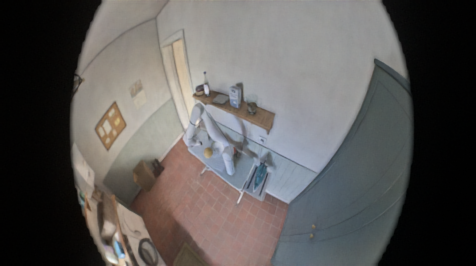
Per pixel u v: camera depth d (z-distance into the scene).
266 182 1.048
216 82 1.068
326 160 0.773
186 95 2.196
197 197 1.664
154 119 1.705
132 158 1.251
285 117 0.843
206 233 1.269
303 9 0.350
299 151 0.930
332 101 0.529
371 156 0.206
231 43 0.742
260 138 1.134
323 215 0.516
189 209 1.494
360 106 0.368
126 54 0.688
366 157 0.250
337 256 0.159
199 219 1.409
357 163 0.329
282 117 0.861
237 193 1.765
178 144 2.443
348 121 0.488
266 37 0.588
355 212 0.204
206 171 2.027
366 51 0.179
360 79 0.301
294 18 0.417
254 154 1.356
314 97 0.611
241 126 1.219
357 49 0.233
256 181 0.952
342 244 0.180
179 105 2.133
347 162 0.449
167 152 2.229
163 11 0.794
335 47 0.350
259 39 0.621
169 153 2.240
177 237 1.109
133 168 1.278
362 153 0.297
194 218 1.405
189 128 0.827
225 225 1.392
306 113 0.710
